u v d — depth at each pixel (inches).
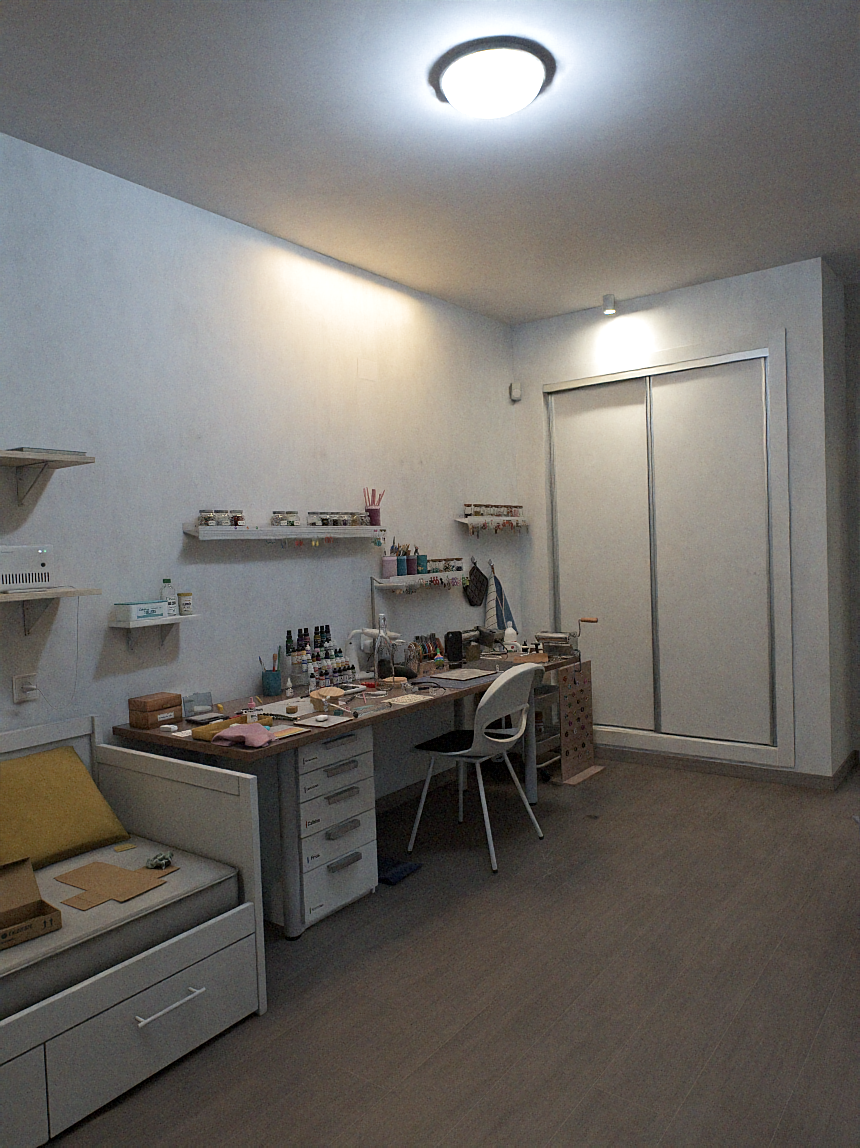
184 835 99.74
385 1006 93.48
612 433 192.87
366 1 81.43
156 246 121.99
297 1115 75.96
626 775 181.31
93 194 113.86
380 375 163.67
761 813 153.42
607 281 172.52
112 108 99.12
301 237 142.10
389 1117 75.24
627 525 191.73
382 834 149.66
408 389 170.98
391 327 166.63
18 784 96.81
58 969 74.88
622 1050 83.84
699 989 94.60
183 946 84.39
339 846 117.42
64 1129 73.92
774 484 168.87
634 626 191.91
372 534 155.21
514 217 136.80
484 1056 83.69
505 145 111.94
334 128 105.75
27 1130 71.21
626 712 194.18
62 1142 73.57
